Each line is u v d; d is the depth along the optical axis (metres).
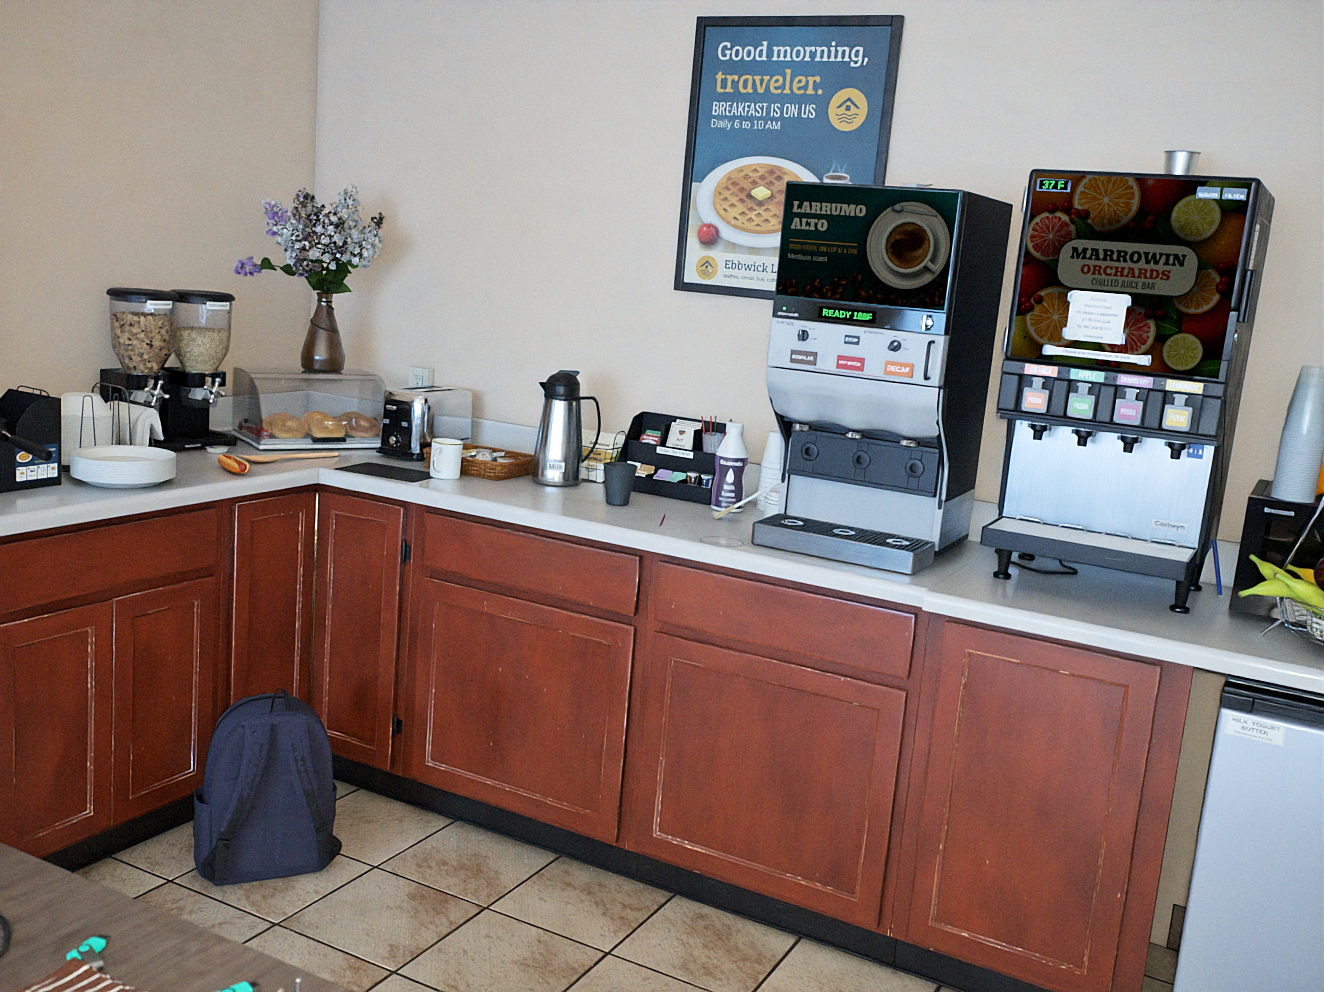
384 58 3.912
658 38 3.483
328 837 3.127
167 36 3.533
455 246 3.878
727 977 2.855
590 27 3.574
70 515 2.779
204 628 3.202
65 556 2.815
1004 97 3.083
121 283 3.526
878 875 2.853
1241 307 2.434
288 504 3.390
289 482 3.345
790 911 3.060
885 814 2.826
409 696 3.447
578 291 3.698
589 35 3.578
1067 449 2.752
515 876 3.220
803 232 2.815
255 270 3.692
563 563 3.139
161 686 3.122
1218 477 2.683
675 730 3.058
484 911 3.044
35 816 2.868
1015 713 2.670
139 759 3.100
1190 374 2.485
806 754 2.906
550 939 2.948
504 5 3.693
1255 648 2.461
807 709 2.890
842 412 2.850
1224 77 2.862
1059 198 2.556
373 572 3.435
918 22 3.156
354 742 3.533
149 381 3.476
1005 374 2.652
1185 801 3.094
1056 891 2.678
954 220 2.659
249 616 3.342
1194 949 2.540
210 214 3.755
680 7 3.442
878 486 2.956
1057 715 2.630
